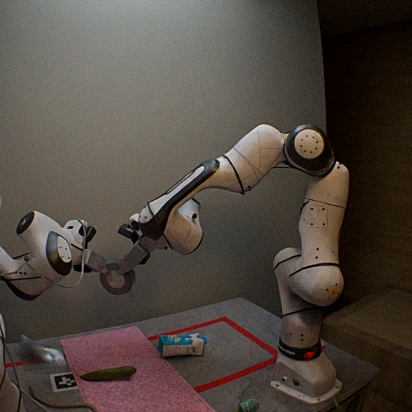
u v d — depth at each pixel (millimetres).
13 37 1016
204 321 1349
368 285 2774
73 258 872
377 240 2673
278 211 1739
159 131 1366
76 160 1218
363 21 2279
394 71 2305
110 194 1302
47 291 1219
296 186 1782
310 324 865
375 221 2679
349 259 2950
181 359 1079
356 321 2070
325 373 845
